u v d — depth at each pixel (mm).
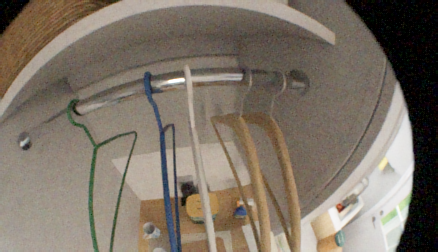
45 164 246
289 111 216
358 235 555
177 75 149
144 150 635
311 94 145
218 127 581
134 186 826
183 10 71
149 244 735
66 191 319
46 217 214
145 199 955
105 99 153
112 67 332
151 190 873
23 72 51
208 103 495
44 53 53
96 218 442
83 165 427
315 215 275
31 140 162
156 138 593
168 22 111
